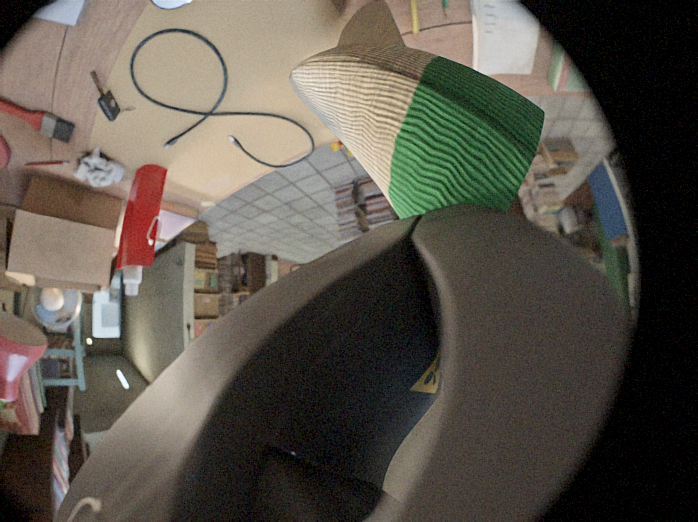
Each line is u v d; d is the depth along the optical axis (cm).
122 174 32.6
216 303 310.4
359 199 207.5
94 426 150.9
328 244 369.7
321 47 15.0
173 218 52.7
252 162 38.5
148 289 365.4
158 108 21.4
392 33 6.6
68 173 27.1
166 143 29.3
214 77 18.6
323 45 14.7
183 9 8.1
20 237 19.2
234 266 379.7
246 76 19.2
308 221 266.6
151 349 333.4
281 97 23.3
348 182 172.3
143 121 22.9
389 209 154.8
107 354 515.8
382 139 5.4
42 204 24.5
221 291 409.9
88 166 26.0
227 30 12.1
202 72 17.4
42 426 29.3
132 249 31.1
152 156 31.6
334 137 31.8
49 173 23.9
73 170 27.0
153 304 336.1
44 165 21.1
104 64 10.7
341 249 5.1
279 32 13.1
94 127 19.8
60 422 49.9
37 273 23.6
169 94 19.6
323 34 13.1
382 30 7.1
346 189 174.2
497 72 8.9
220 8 9.1
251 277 387.6
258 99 23.4
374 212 155.4
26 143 13.5
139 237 31.8
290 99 23.7
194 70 16.8
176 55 13.9
